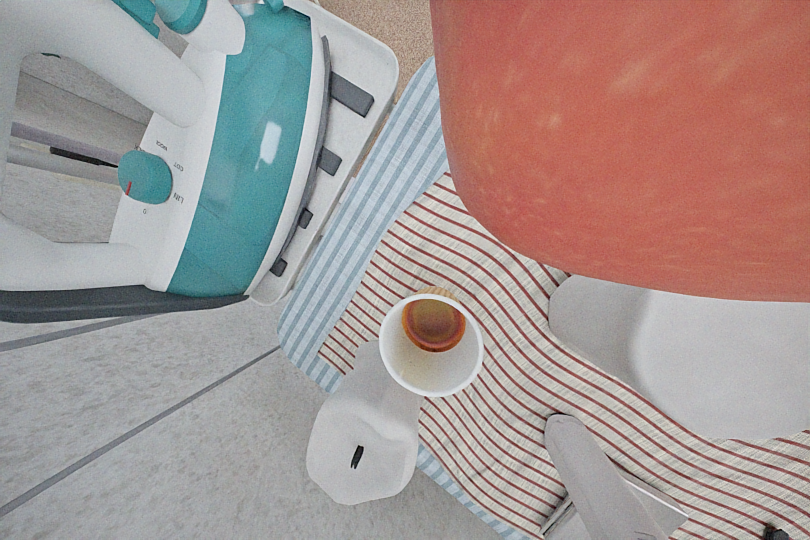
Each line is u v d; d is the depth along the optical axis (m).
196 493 0.177
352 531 0.213
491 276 0.153
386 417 0.098
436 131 0.152
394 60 0.163
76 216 0.336
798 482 0.128
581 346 0.109
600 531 0.096
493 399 0.160
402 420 0.104
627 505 0.098
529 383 0.154
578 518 0.143
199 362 0.264
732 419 0.070
